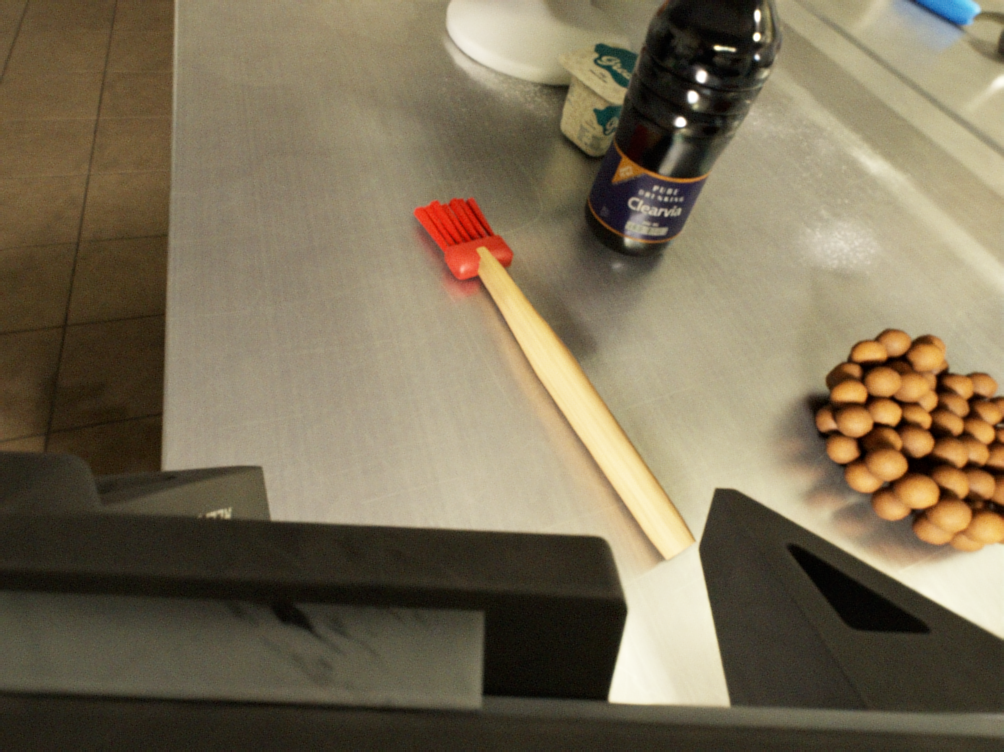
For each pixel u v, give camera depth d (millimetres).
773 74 508
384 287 274
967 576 230
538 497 220
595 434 224
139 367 1215
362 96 374
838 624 71
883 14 670
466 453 227
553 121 395
